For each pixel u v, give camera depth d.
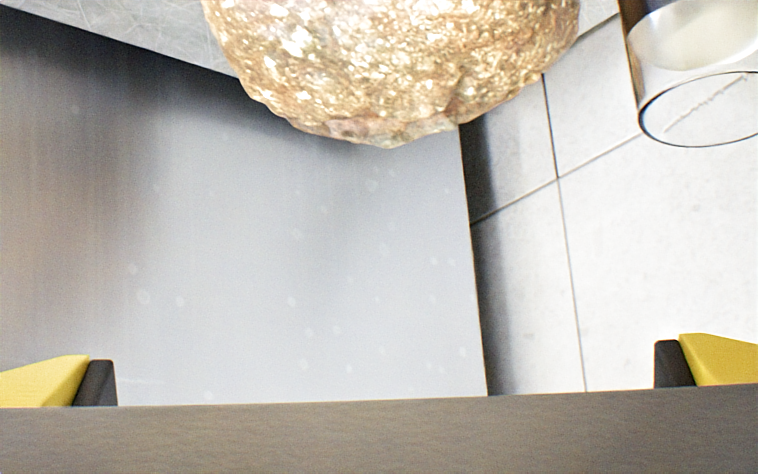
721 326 0.875
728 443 0.066
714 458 0.065
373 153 0.965
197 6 0.825
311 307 0.886
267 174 0.909
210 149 0.892
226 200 0.883
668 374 0.119
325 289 0.897
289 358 0.861
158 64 0.897
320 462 0.068
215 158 0.891
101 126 0.855
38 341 0.776
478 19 0.709
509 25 0.717
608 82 0.999
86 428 0.072
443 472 0.066
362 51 0.715
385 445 0.069
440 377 0.919
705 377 0.113
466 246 0.978
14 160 0.813
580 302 0.970
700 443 0.066
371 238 0.934
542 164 1.030
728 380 0.108
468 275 0.968
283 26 0.724
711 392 0.071
